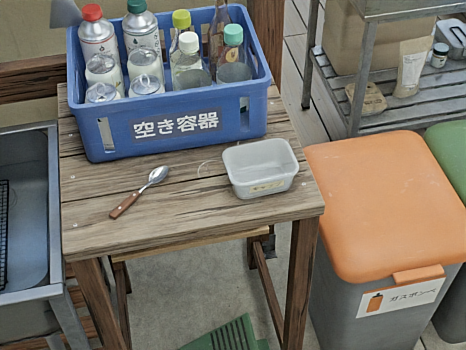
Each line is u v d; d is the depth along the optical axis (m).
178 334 1.787
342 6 1.919
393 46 2.043
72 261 1.039
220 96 1.090
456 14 2.863
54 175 1.271
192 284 1.901
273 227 1.893
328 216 1.368
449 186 1.426
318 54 2.185
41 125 1.375
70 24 1.200
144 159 1.162
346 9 1.903
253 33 1.177
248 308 1.841
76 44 1.230
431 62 2.123
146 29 1.167
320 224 1.373
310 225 1.129
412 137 1.530
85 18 1.136
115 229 1.050
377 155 1.480
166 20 1.237
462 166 1.457
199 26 1.263
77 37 1.223
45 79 1.343
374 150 1.492
